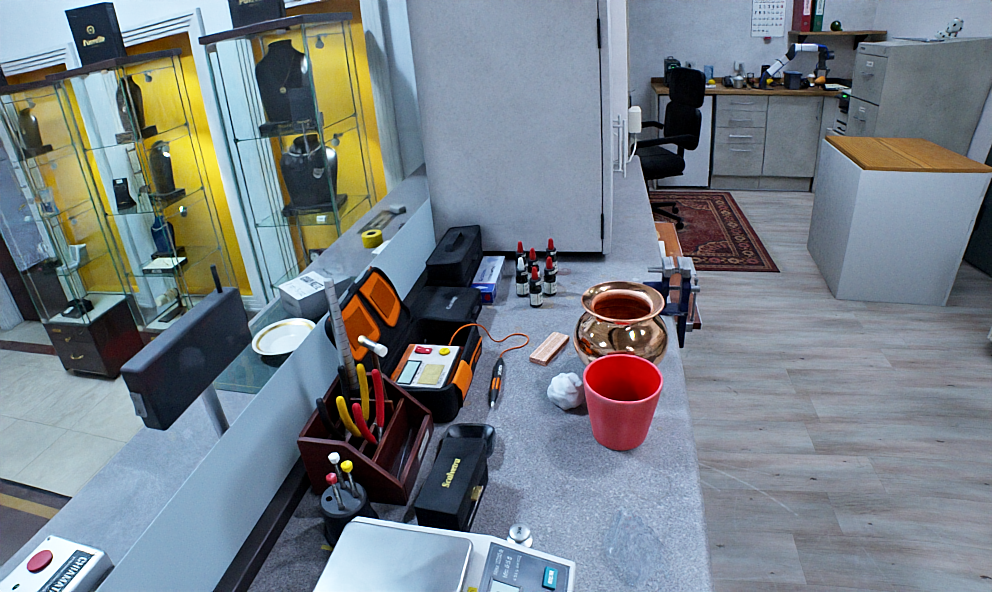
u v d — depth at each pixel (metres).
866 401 2.079
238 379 0.960
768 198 4.391
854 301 2.790
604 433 0.708
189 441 0.816
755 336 2.621
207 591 0.535
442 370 0.833
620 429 0.687
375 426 0.702
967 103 2.897
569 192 1.181
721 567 1.538
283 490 0.677
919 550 1.463
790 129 4.237
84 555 0.588
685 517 0.602
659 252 1.265
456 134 1.181
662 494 0.639
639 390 0.748
